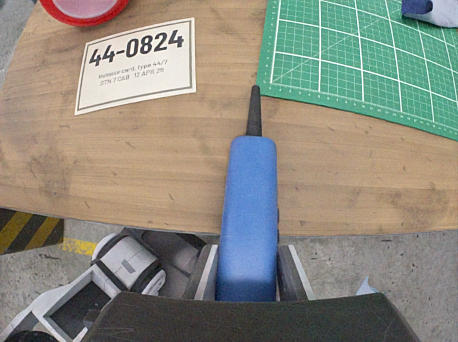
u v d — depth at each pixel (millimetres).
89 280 453
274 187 139
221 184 205
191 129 211
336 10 224
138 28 225
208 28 225
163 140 210
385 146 208
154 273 531
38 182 207
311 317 57
